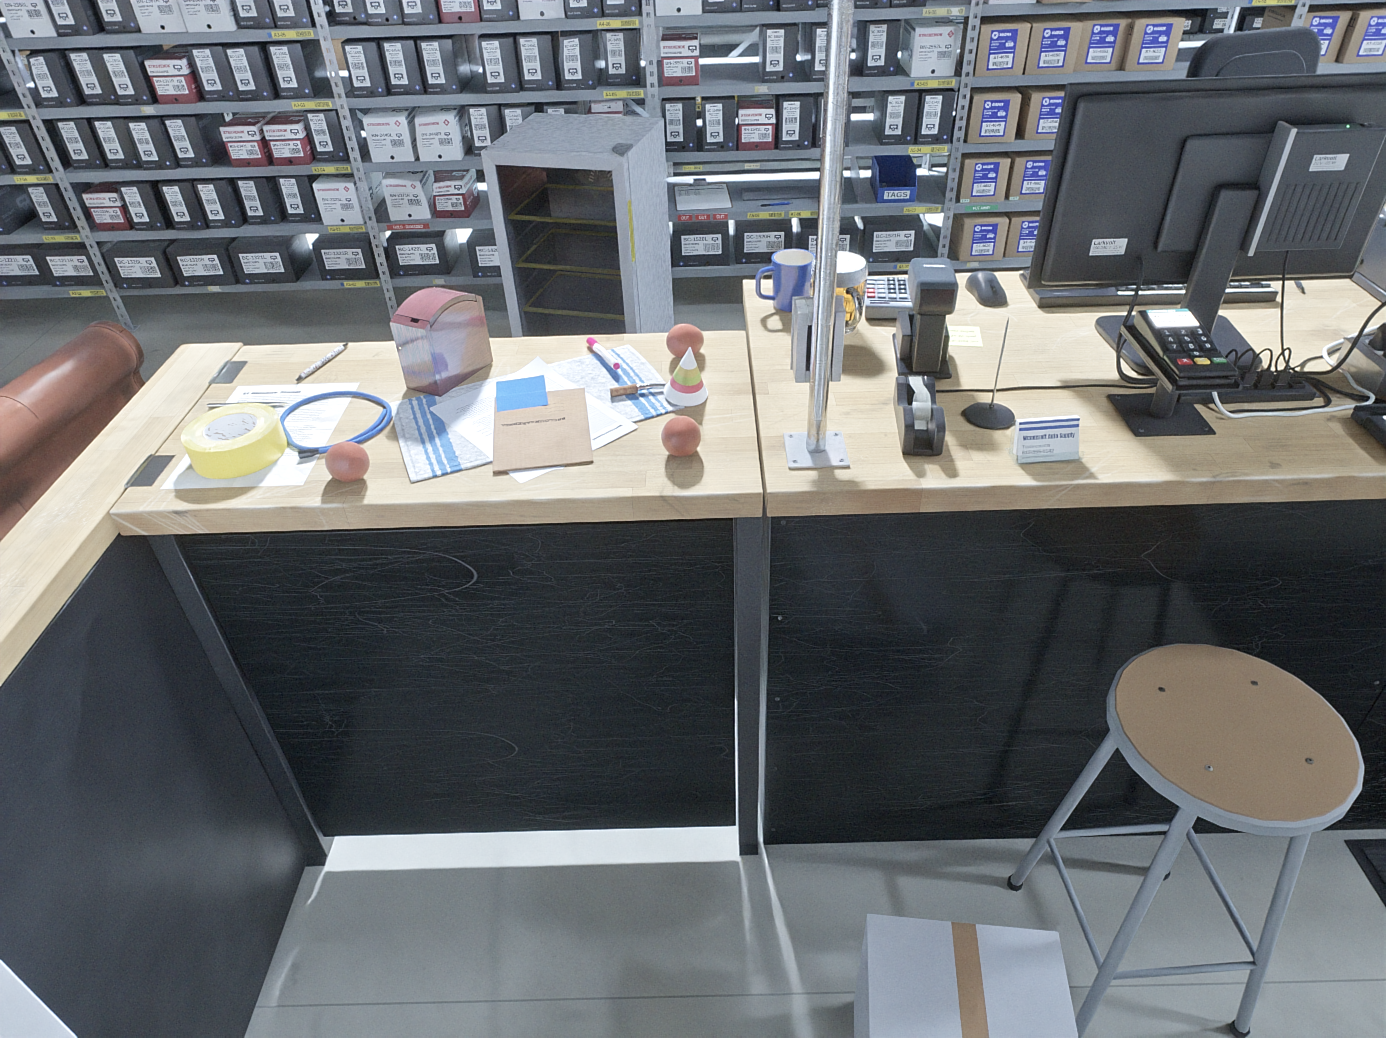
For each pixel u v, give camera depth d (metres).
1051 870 1.865
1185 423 1.405
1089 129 1.376
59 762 1.210
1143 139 1.386
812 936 1.772
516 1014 1.675
